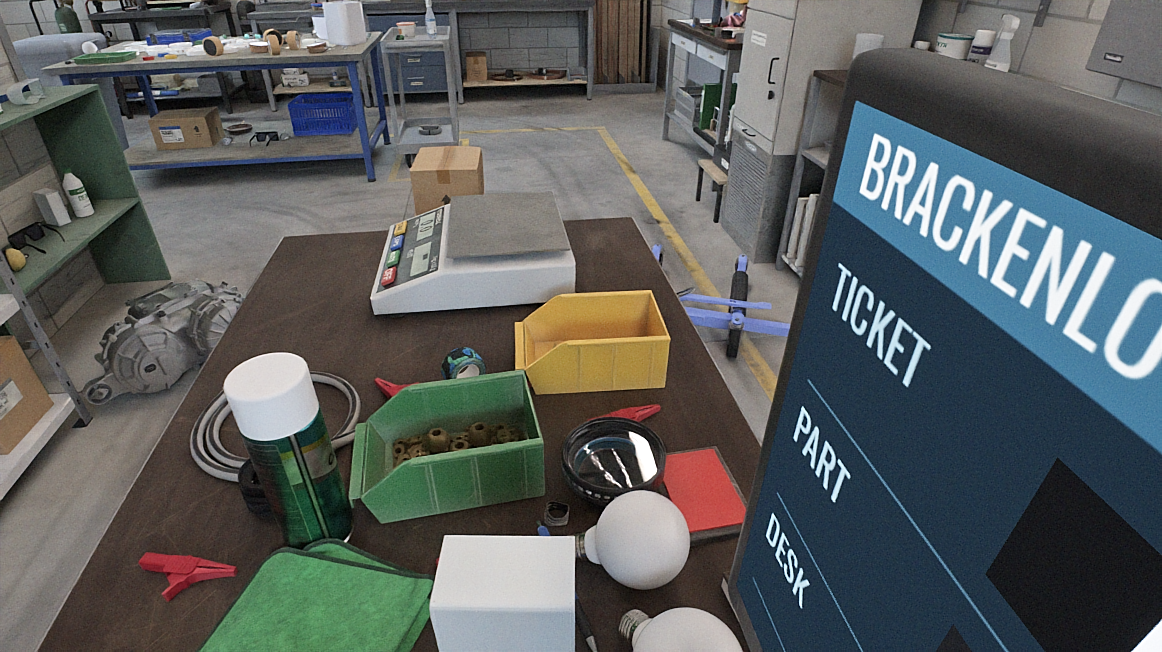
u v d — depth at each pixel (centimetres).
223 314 208.0
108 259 272.0
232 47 360.1
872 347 19.4
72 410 202.7
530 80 589.2
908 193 17.1
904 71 17.1
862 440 20.3
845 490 21.5
